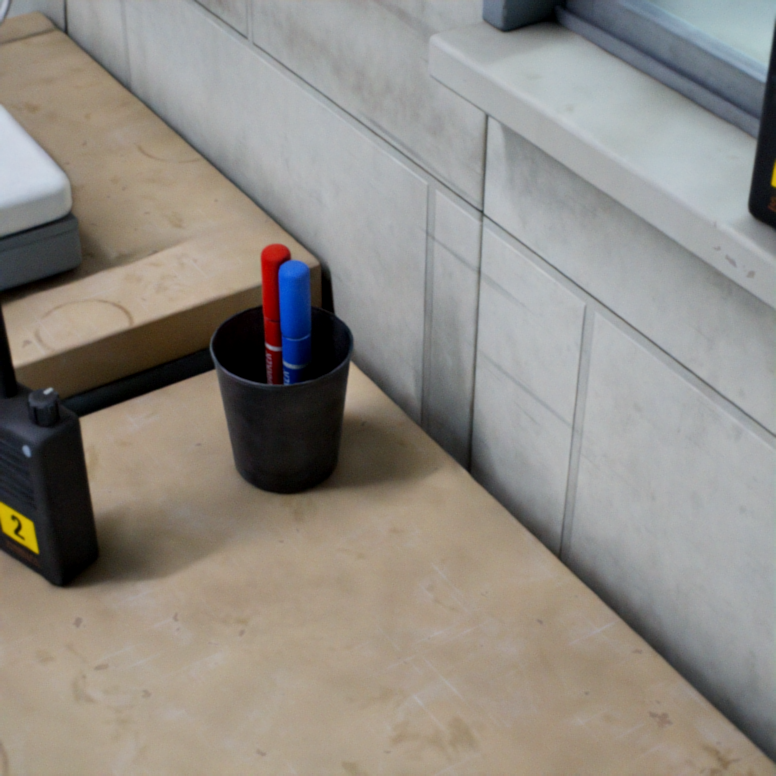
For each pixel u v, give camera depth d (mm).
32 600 868
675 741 791
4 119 1082
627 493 857
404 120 932
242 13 1074
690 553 823
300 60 1022
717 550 801
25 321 1018
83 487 856
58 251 1043
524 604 871
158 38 1217
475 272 920
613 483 866
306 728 797
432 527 922
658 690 819
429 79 893
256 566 894
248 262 1077
